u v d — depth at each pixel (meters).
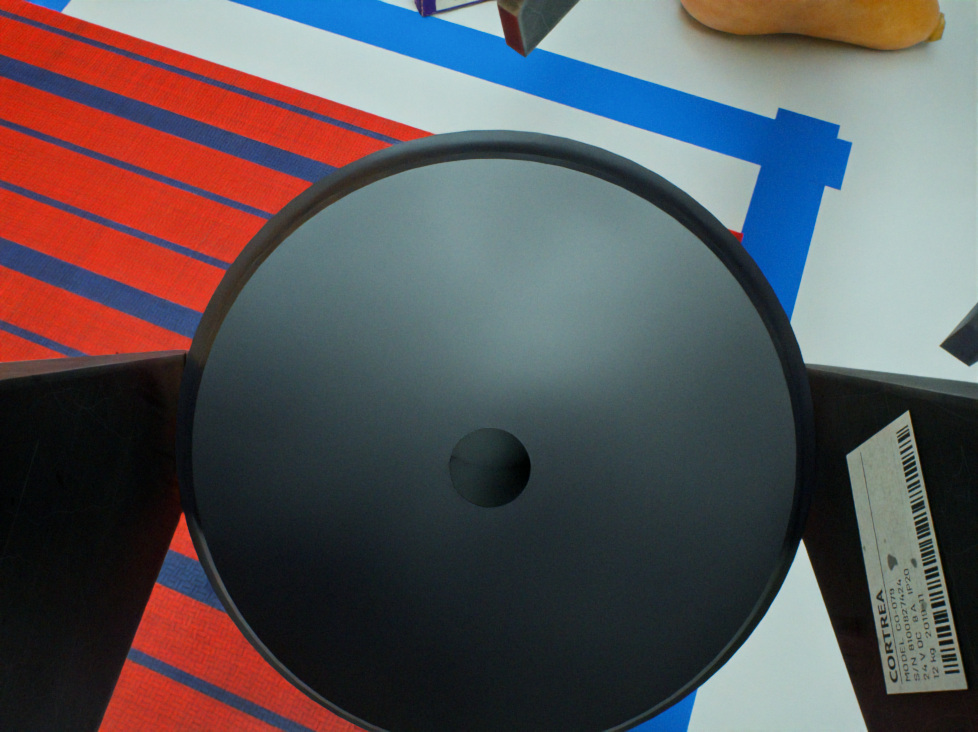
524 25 0.139
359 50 0.359
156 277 0.304
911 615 0.079
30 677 0.074
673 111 0.346
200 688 0.241
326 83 0.350
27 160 0.327
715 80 0.354
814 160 0.335
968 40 0.367
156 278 0.304
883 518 0.085
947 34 0.369
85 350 0.290
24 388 0.072
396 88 0.350
